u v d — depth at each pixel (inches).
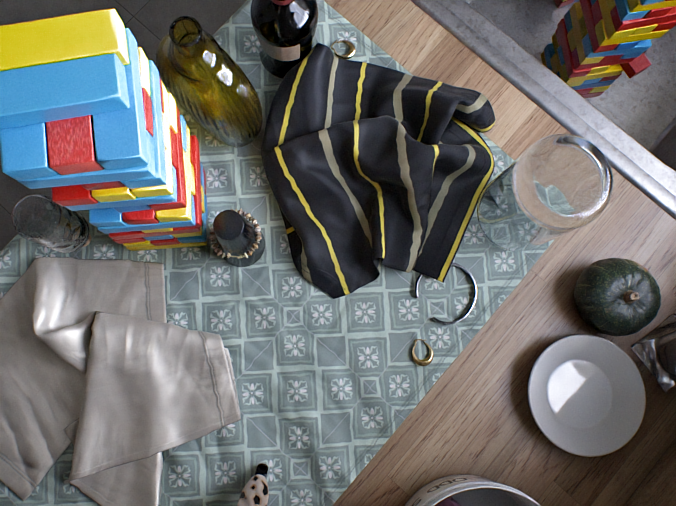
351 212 21.81
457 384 21.32
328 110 22.32
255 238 19.96
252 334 21.51
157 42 61.06
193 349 20.94
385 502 20.70
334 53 23.14
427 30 23.34
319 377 21.30
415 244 21.39
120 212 16.24
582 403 20.93
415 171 20.36
